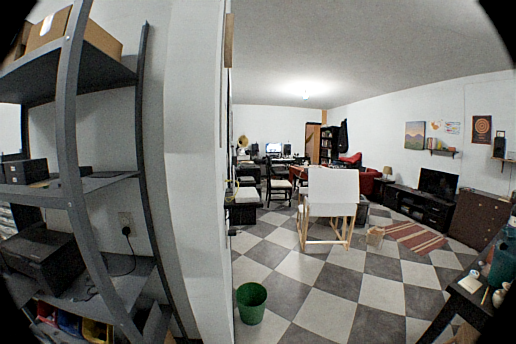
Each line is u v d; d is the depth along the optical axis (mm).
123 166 568
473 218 1317
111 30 451
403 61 1729
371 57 1859
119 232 608
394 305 972
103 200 574
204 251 521
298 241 2119
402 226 2243
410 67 1827
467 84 1443
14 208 369
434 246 1579
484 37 618
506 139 923
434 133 2216
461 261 1160
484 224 1140
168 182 465
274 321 1015
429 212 2063
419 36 1124
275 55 2164
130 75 468
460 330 322
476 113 1397
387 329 786
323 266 1611
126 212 595
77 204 256
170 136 443
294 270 1582
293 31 1560
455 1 503
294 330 930
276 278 1478
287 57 2208
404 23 1031
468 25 632
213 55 420
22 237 316
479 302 254
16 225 366
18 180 272
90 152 531
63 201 241
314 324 963
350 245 1944
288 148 5710
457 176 1688
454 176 1740
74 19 175
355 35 1457
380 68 2118
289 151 5736
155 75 529
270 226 2543
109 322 308
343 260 1673
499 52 626
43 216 519
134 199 597
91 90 481
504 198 942
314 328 929
